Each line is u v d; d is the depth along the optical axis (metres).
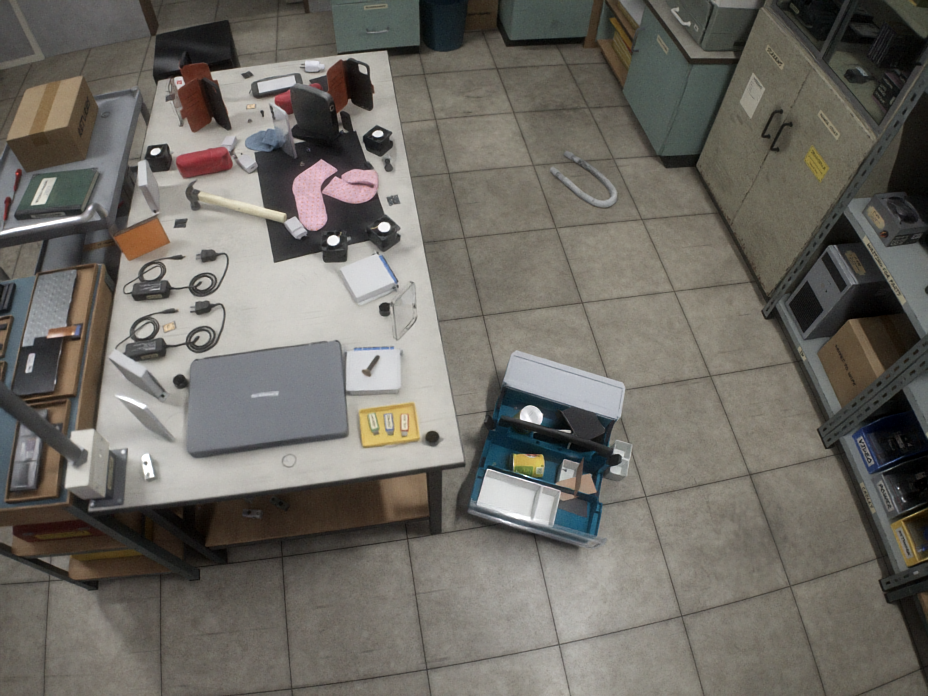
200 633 1.724
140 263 1.504
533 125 2.949
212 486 1.206
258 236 1.554
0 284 1.371
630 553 1.885
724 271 2.495
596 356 2.263
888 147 1.657
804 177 1.985
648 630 1.760
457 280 2.433
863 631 1.737
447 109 2.999
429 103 3.023
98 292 1.397
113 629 1.711
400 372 1.329
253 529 1.688
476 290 2.409
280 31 3.386
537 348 2.276
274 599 1.788
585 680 1.685
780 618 1.770
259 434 1.236
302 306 1.441
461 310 2.358
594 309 2.374
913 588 1.660
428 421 1.294
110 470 1.186
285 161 1.697
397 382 1.316
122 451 1.232
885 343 1.906
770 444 2.086
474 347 2.272
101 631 1.705
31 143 1.557
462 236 2.554
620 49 3.094
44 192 1.558
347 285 1.467
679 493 1.990
